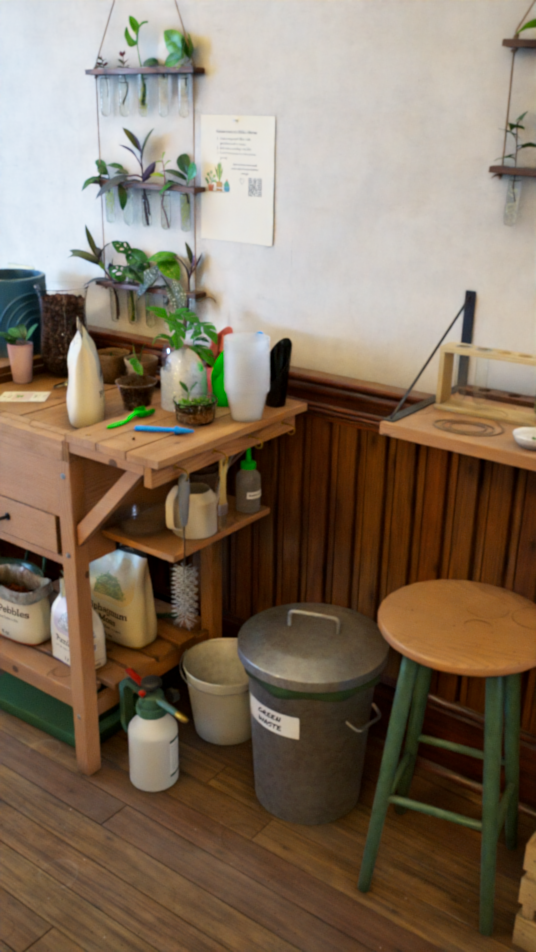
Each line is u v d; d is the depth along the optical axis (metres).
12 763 2.264
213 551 2.418
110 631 2.384
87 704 2.157
